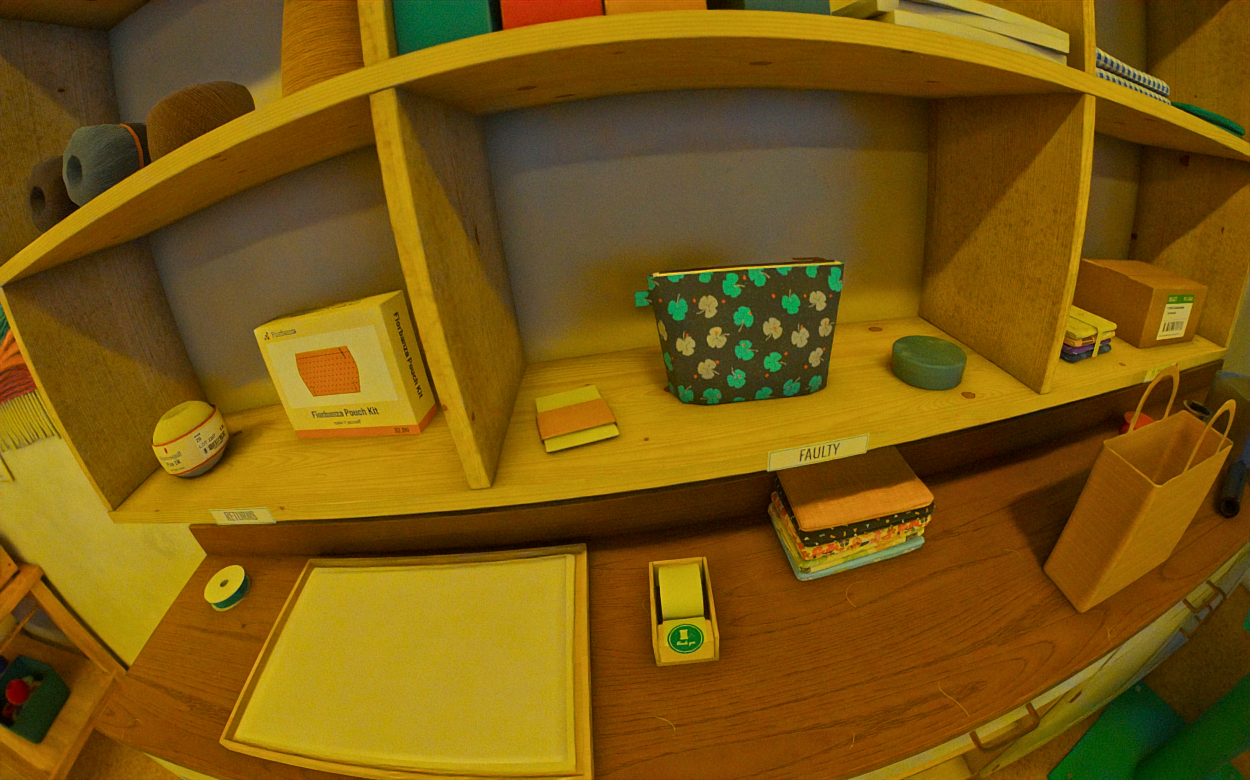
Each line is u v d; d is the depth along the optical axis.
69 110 0.270
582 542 0.755
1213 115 0.289
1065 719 0.693
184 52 0.348
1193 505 0.399
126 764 0.783
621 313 0.601
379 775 0.379
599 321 0.603
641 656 0.554
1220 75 0.314
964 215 0.491
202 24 0.338
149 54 0.332
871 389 0.469
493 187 0.512
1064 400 0.420
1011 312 0.442
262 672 0.495
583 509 0.730
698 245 0.570
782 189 0.545
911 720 0.411
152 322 0.466
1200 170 0.415
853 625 0.548
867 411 0.433
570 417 0.462
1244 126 0.306
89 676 0.873
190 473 0.415
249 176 0.371
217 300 0.515
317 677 0.494
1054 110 0.307
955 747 0.479
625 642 0.576
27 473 0.591
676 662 0.533
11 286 0.231
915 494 0.596
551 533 0.748
